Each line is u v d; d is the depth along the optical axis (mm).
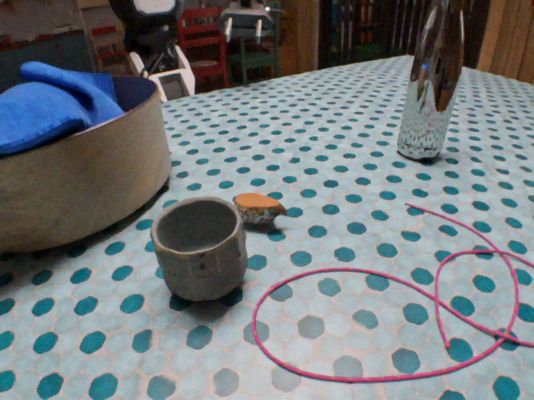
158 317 252
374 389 198
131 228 350
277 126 590
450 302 252
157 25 929
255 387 204
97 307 260
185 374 212
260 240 326
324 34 3255
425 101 401
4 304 260
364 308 253
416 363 211
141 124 330
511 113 630
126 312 256
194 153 506
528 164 442
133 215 371
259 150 506
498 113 629
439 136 425
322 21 3163
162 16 895
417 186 401
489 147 492
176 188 418
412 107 419
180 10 931
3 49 2551
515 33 1710
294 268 292
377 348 223
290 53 3523
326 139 532
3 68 2638
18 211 268
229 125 603
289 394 199
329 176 430
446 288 264
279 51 3430
